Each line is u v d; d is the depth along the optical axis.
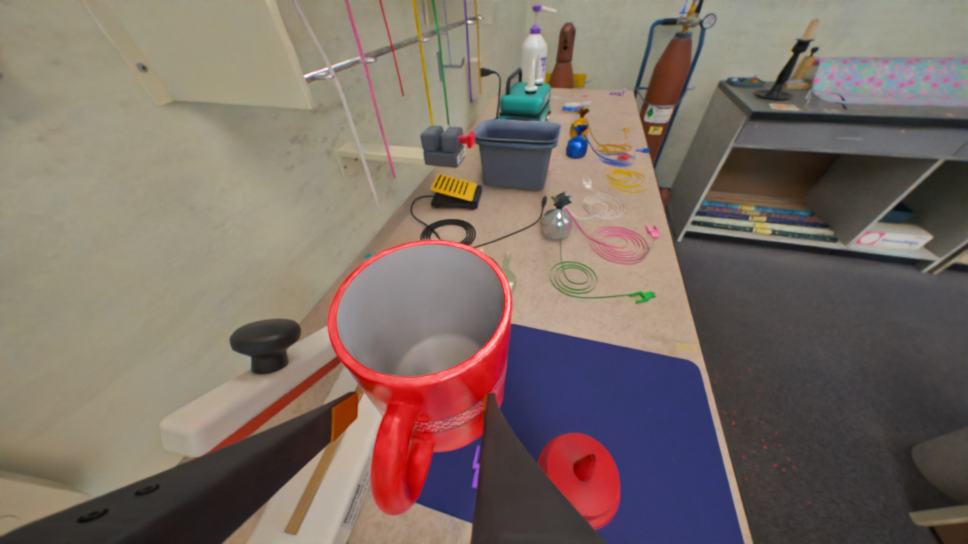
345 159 0.549
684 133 2.049
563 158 0.935
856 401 1.248
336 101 0.512
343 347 0.115
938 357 1.374
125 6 0.251
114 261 0.286
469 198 0.723
